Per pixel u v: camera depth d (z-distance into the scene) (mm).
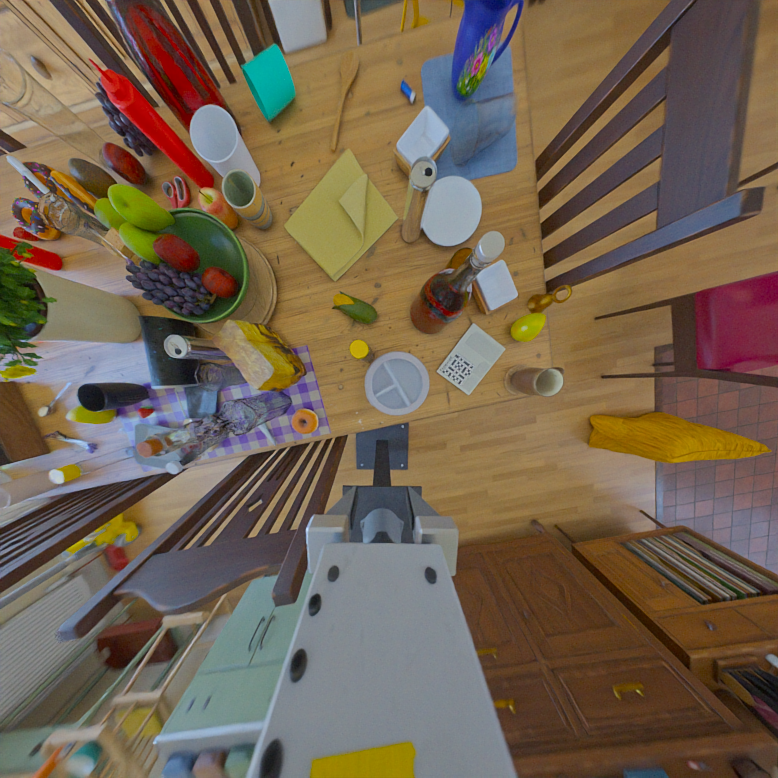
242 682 943
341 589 77
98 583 1542
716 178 277
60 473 456
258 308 496
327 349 534
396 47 430
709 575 1034
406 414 559
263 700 873
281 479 506
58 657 1284
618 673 754
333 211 474
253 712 846
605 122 1066
